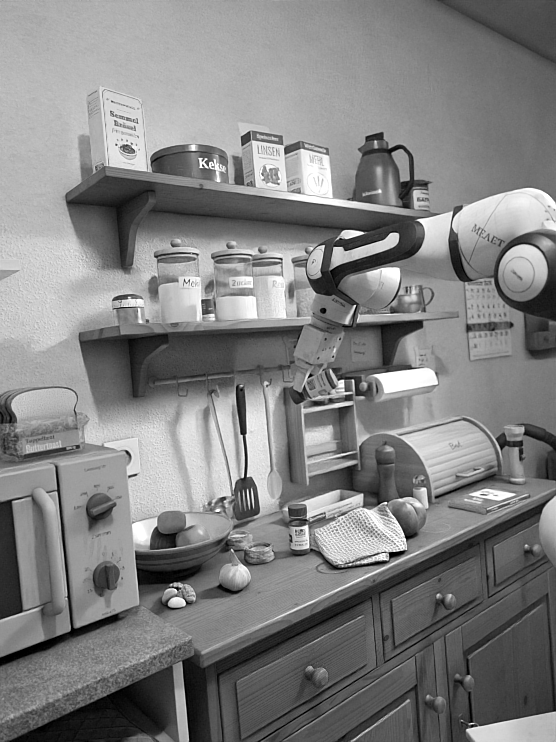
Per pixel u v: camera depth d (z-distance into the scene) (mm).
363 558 1142
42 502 774
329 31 1732
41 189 1189
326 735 1042
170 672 839
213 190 1216
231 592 1057
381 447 1529
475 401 2189
